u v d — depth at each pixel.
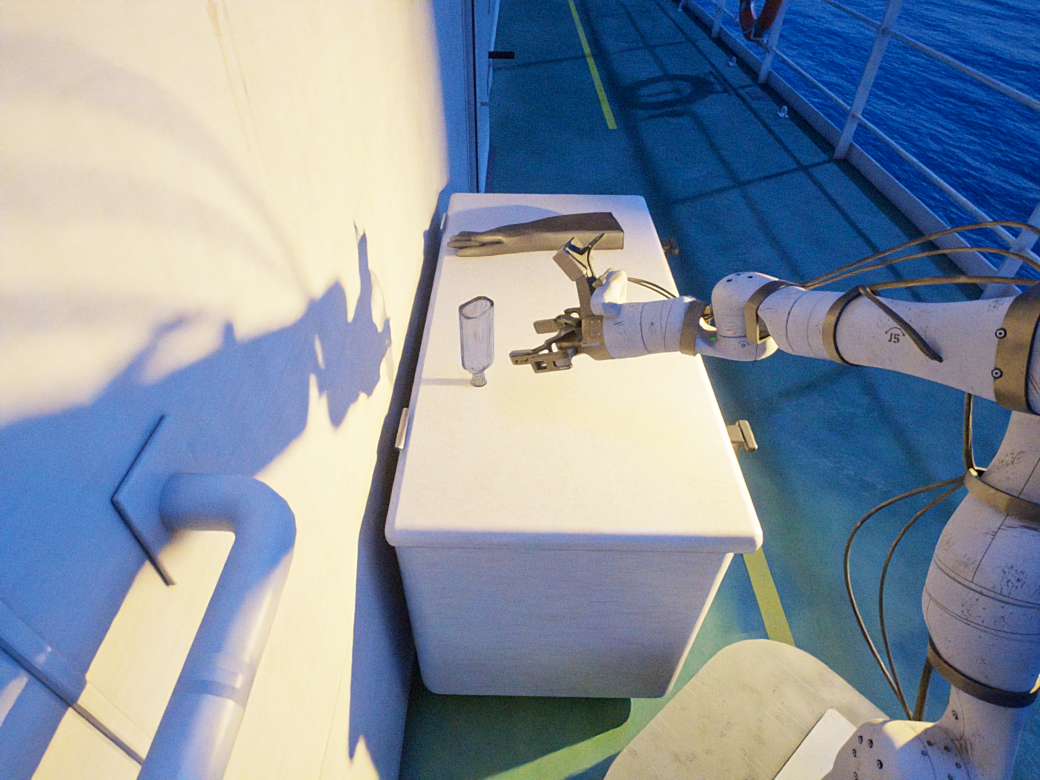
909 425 1.765
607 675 1.061
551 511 0.794
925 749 0.554
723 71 4.561
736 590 1.370
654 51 4.999
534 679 1.077
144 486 0.312
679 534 0.771
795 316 0.624
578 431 0.903
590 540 0.773
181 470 0.347
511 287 1.196
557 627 0.948
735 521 0.783
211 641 0.265
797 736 0.872
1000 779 0.525
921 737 0.565
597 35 5.416
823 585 1.380
